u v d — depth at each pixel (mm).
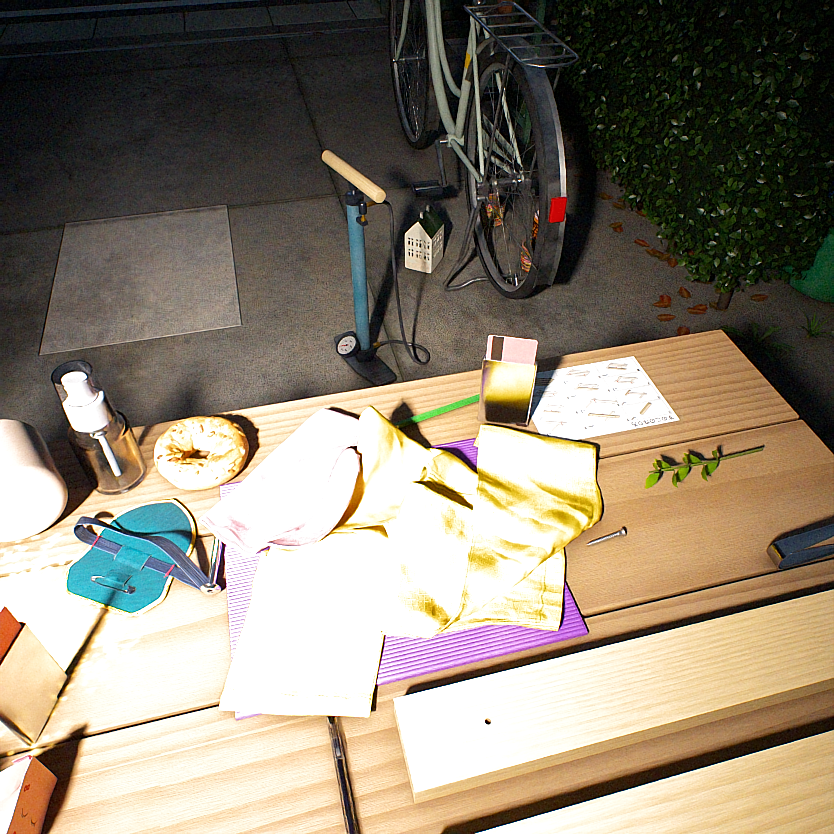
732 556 606
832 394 1861
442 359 1956
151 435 705
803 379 1903
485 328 2056
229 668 533
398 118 3121
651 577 591
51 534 620
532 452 672
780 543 587
